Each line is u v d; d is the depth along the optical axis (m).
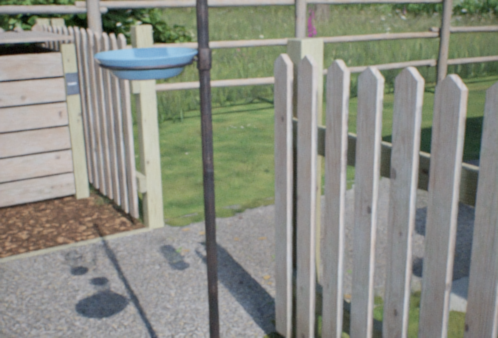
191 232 3.020
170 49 1.266
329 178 1.625
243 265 2.638
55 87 3.360
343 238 1.635
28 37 3.284
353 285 1.610
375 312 2.221
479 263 1.239
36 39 3.213
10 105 3.263
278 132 1.802
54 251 2.825
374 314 2.208
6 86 3.230
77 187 3.537
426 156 1.356
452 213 1.281
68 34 3.554
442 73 6.900
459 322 2.143
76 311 2.277
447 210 1.289
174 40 7.834
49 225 3.141
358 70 6.384
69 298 2.377
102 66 1.138
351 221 3.124
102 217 3.241
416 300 2.302
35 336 2.113
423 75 8.394
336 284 1.675
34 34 3.563
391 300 1.490
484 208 1.206
